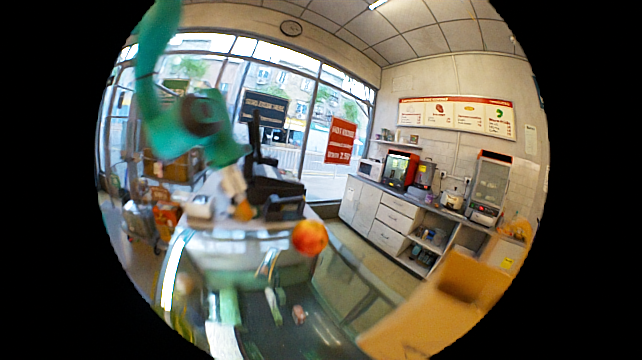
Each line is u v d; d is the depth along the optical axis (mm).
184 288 81
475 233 698
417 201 1157
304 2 957
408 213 1201
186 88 919
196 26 628
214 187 648
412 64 1642
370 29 1298
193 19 536
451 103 1162
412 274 957
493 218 436
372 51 1806
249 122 550
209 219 385
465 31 461
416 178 1398
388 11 862
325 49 1602
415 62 1585
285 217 570
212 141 214
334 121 2010
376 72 2178
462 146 1063
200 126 153
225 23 841
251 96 1373
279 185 665
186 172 616
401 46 1426
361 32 1413
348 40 1674
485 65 552
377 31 1296
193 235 269
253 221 485
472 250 641
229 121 251
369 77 2106
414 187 1390
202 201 380
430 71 1382
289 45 1409
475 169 889
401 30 1103
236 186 253
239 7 823
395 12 835
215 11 668
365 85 2200
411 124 1724
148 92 85
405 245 1257
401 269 1082
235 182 252
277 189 658
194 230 291
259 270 256
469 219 648
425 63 1429
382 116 2231
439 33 798
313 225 386
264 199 631
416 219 1171
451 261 108
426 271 863
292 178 745
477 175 685
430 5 467
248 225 449
